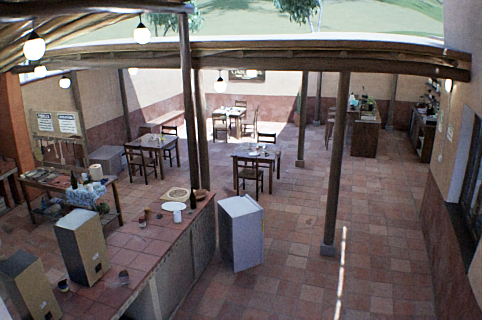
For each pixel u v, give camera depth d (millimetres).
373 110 8657
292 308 3766
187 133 4288
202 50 4349
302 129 7290
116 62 4635
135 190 6693
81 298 2659
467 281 2667
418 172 7147
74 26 3645
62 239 2664
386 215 5565
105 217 5238
